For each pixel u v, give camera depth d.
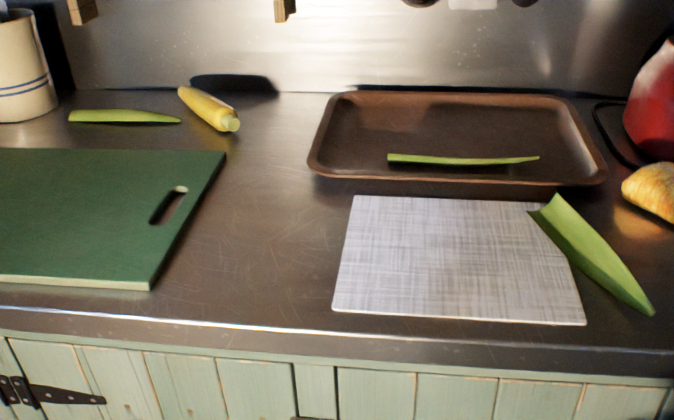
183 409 0.694
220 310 0.575
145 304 0.585
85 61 1.083
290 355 0.614
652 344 0.514
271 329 0.553
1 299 0.598
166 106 1.028
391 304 0.572
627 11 0.909
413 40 0.982
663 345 0.513
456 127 0.904
